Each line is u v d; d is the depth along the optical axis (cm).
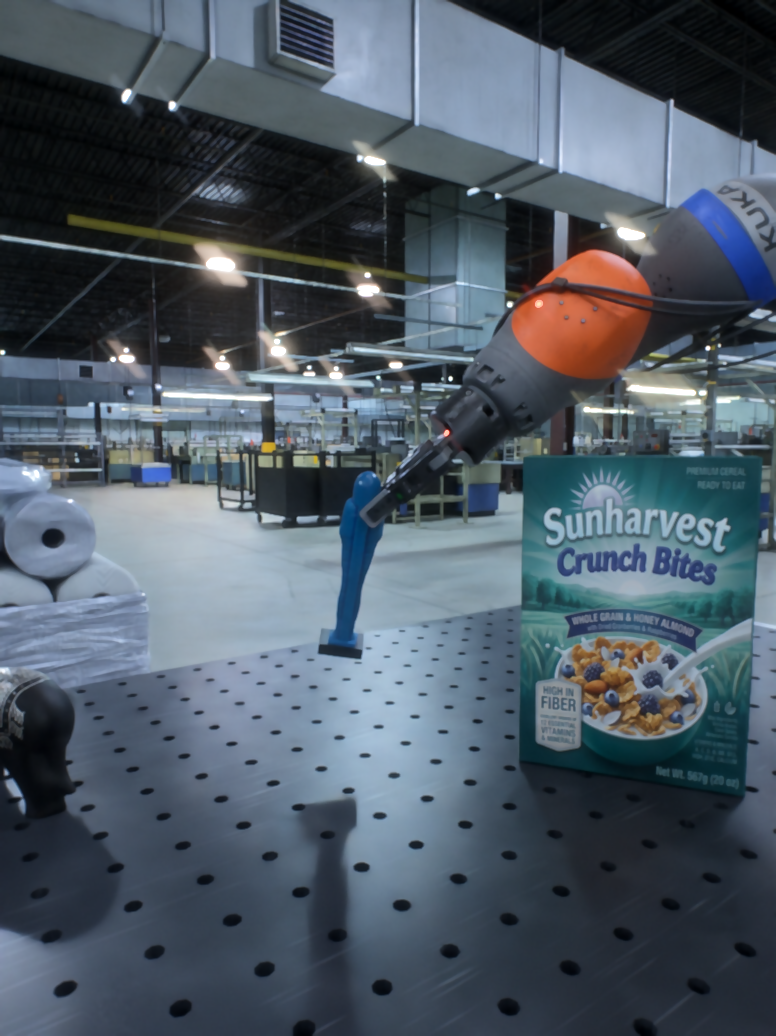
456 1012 37.6
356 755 68.9
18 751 56.8
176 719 78.1
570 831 55.2
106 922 44.8
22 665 241.1
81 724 76.7
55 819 57.2
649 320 77.4
